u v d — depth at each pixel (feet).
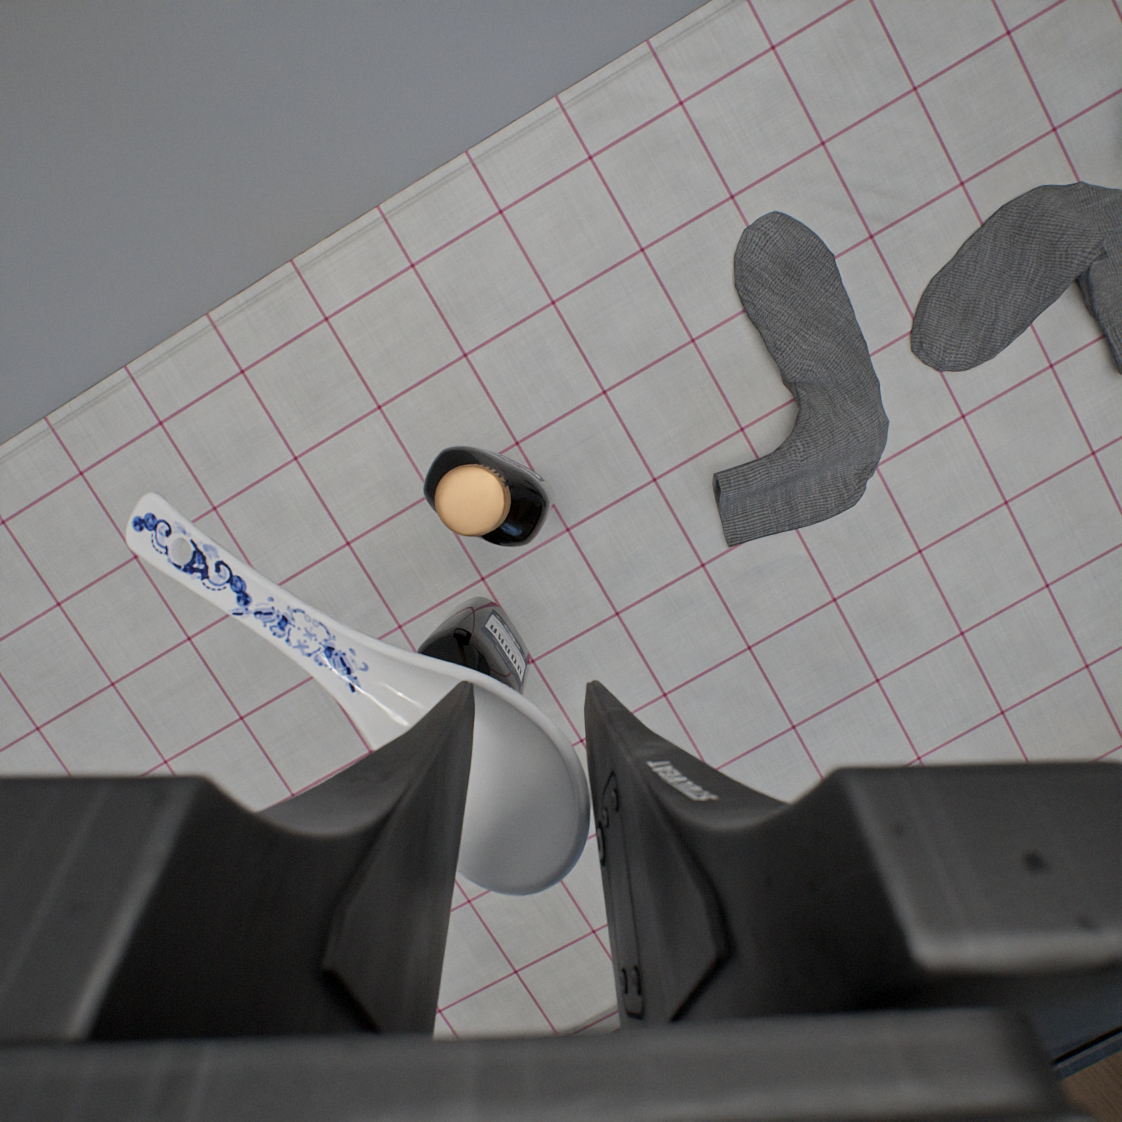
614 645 1.416
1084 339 1.336
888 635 1.410
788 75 1.281
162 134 0.862
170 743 1.448
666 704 1.431
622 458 1.370
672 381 1.351
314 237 1.296
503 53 1.083
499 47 1.063
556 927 1.494
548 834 0.464
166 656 1.425
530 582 1.401
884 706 1.429
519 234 1.320
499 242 1.322
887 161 1.299
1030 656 1.414
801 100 1.286
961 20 1.267
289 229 1.223
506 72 1.134
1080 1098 2.175
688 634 1.412
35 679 1.433
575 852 0.427
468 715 0.438
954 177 1.301
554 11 1.053
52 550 1.400
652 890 0.259
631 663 1.420
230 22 0.765
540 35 1.090
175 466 1.377
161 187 0.948
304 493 1.382
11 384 1.195
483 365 1.350
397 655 0.492
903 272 1.323
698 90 1.286
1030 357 1.341
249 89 0.871
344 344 1.347
